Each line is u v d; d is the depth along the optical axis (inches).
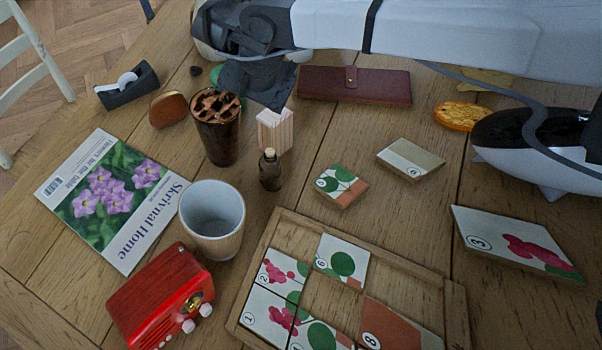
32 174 36.45
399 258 23.87
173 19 47.09
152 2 104.67
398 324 21.93
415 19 14.01
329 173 28.22
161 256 24.10
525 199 25.53
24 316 27.79
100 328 25.89
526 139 16.78
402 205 26.17
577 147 23.06
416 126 29.58
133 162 33.89
